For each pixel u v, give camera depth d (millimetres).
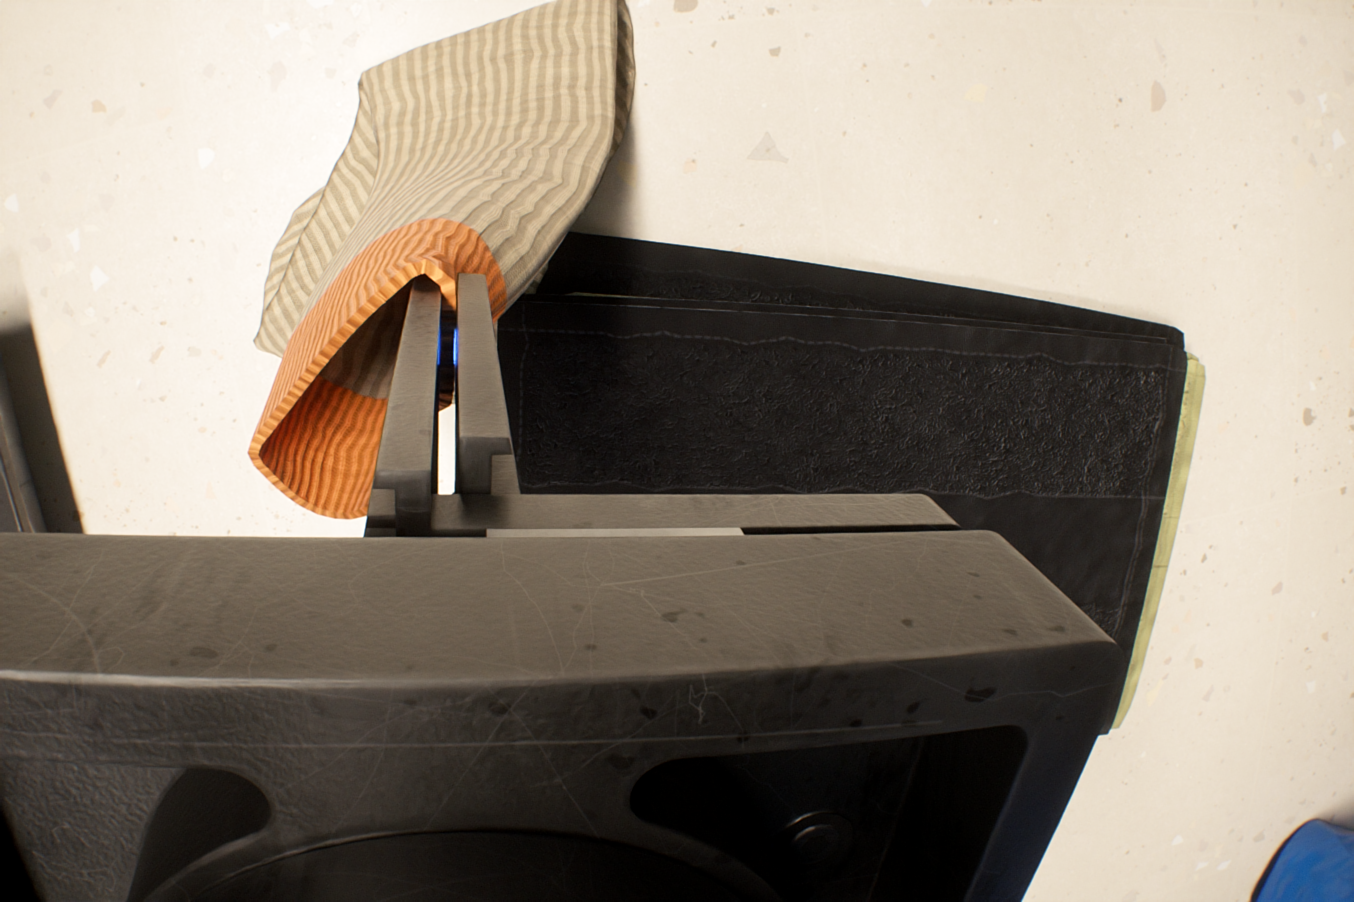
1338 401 316
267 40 251
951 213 284
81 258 261
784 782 80
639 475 271
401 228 160
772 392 269
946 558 72
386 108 244
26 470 272
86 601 54
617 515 82
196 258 266
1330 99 284
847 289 279
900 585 68
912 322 268
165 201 260
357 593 59
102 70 247
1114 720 325
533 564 65
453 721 53
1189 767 353
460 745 54
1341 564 336
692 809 65
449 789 55
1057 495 286
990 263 289
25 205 255
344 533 293
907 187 281
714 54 265
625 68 260
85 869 69
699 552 70
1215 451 315
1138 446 285
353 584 60
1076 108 278
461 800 56
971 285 291
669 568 67
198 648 51
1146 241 292
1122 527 292
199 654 51
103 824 67
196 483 284
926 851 79
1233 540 326
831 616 63
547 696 54
